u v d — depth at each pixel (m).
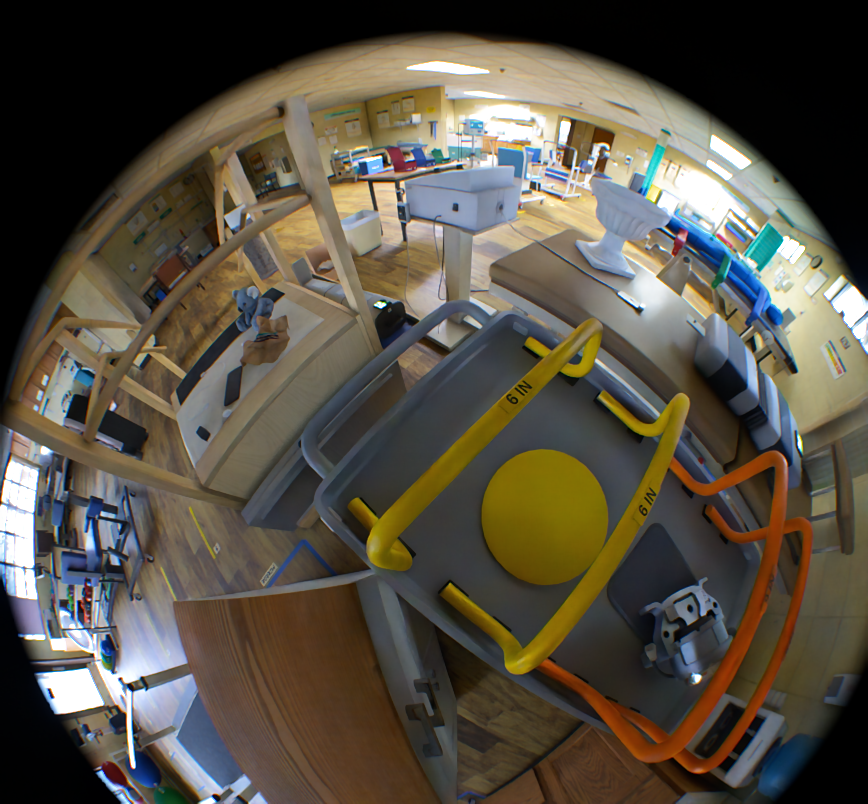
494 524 0.356
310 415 0.942
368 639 0.400
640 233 0.439
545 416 0.398
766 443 0.428
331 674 0.377
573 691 0.300
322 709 0.357
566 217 2.034
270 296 0.846
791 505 0.436
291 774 0.296
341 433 1.038
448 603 0.339
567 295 0.598
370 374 0.372
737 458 0.492
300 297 0.824
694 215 1.914
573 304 0.592
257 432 0.755
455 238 0.861
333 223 0.421
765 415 0.402
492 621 0.313
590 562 0.343
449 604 0.339
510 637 0.290
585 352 0.333
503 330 0.439
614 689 0.295
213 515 1.237
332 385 0.932
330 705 0.360
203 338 1.639
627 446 0.386
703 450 0.600
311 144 0.164
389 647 0.482
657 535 0.349
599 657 0.311
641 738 0.132
